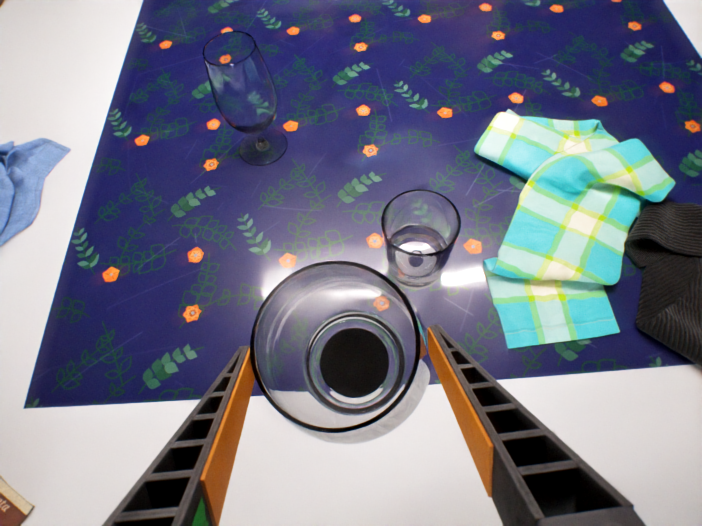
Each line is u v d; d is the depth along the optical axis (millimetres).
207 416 136
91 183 642
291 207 597
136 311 540
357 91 693
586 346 483
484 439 116
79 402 492
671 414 445
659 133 616
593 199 551
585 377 469
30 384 505
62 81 760
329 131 657
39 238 603
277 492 437
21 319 546
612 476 423
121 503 104
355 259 554
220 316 530
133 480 451
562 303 506
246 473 447
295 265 555
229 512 431
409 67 711
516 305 509
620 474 423
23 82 767
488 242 552
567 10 756
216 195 615
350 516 423
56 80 762
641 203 553
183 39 788
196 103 706
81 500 444
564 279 509
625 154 534
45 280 571
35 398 497
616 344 482
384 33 756
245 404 162
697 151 597
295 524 423
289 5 814
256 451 457
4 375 513
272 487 440
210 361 504
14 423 486
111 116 707
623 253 533
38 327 540
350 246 563
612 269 505
